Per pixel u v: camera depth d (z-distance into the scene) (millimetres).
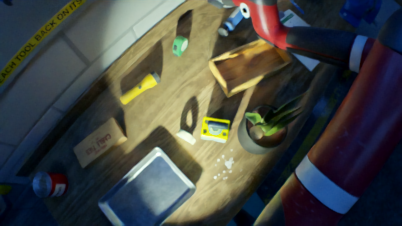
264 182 1473
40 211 948
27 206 812
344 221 1306
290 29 505
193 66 802
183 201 624
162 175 671
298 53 502
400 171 1372
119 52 739
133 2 622
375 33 1456
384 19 1287
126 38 718
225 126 590
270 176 1484
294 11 880
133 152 705
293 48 506
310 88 747
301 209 238
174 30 866
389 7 1175
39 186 572
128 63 798
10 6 315
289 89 751
